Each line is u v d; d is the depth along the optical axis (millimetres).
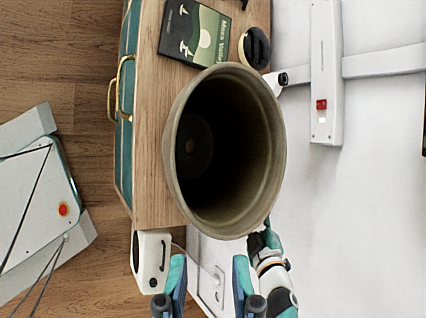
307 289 607
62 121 923
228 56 631
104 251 1064
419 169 361
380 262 426
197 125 587
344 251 512
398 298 385
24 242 690
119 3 1004
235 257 187
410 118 374
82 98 964
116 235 1094
